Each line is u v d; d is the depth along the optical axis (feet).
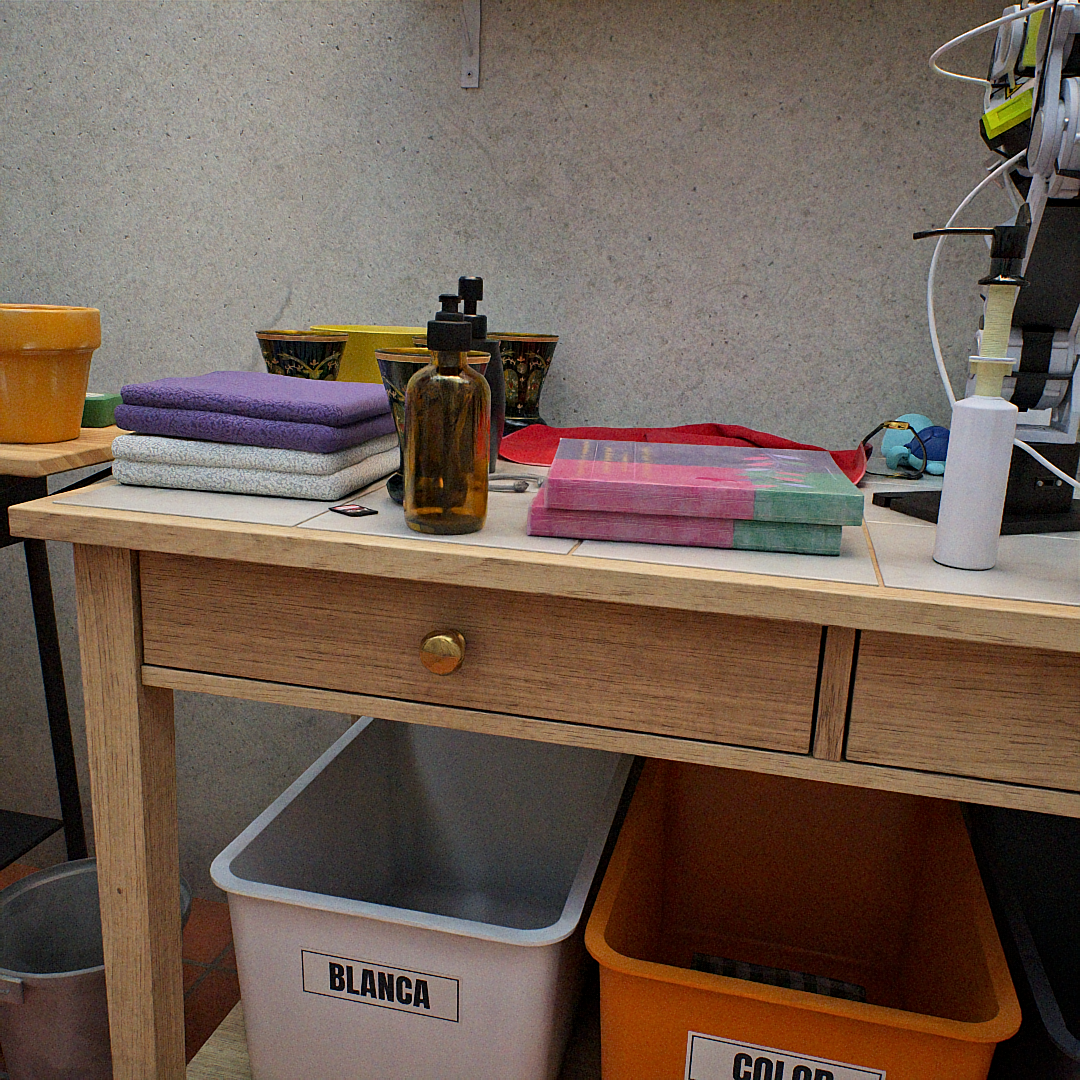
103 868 2.802
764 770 2.306
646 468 2.479
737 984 2.585
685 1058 2.703
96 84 4.377
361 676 2.497
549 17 3.889
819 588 2.080
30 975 3.523
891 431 3.674
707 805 4.039
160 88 4.314
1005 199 3.660
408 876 4.414
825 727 2.251
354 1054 3.016
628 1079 2.769
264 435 2.654
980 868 3.512
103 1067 3.739
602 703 2.363
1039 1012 2.534
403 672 2.468
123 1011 2.902
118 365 4.647
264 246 4.358
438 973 2.860
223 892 5.157
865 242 3.800
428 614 2.418
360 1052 3.008
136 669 2.631
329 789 3.693
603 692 2.357
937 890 3.451
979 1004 2.717
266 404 2.644
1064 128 2.226
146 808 2.740
